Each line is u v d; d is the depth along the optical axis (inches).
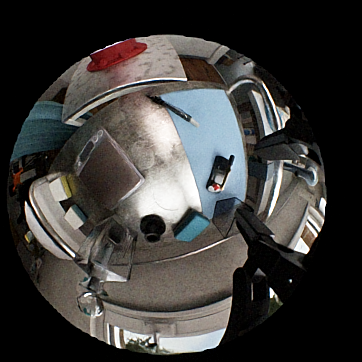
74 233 13.26
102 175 5.61
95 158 4.97
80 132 4.15
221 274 6.61
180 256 8.64
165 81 3.73
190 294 5.84
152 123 4.98
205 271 7.85
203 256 9.83
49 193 8.74
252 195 14.78
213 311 3.32
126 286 8.03
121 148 5.41
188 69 14.21
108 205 6.77
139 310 4.32
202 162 6.50
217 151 6.14
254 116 4.69
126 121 4.65
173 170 6.67
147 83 3.74
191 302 4.88
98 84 2.36
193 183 7.29
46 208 7.50
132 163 5.78
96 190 6.06
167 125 5.13
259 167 7.28
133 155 5.88
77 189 6.33
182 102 4.27
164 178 6.89
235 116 4.58
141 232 9.33
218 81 16.88
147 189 7.16
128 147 5.57
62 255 9.19
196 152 6.13
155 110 4.52
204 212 8.81
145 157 6.04
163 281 8.28
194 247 11.67
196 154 6.20
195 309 3.68
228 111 4.43
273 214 7.86
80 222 6.96
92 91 2.64
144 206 7.84
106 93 3.40
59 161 4.62
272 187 4.45
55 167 4.71
